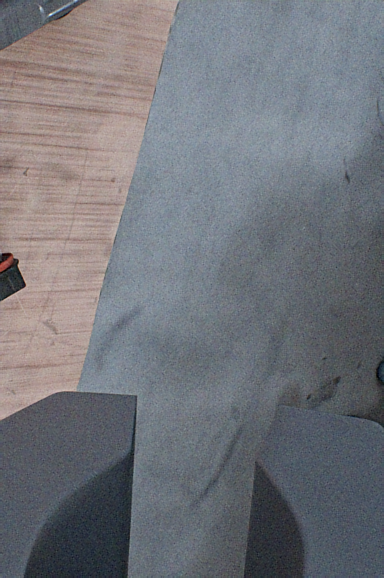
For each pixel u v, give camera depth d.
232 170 2.161
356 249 2.549
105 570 0.174
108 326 2.073
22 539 0.145
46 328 0.709
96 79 0.667
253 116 2.148
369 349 2.739
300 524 0.153
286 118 2.218
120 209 0.718
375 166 2.487
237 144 2.145
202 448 2.407
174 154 2.036
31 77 0.633
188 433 2.354
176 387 2.273
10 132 0.637
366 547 0.149
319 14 2.178
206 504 2.490
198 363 2.296
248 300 2.338
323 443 0.180
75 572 0.164
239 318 2.338
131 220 2.019
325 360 2.620
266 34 2.094
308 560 0.145
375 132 2.442
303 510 0.156
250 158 2.185
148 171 2.005
